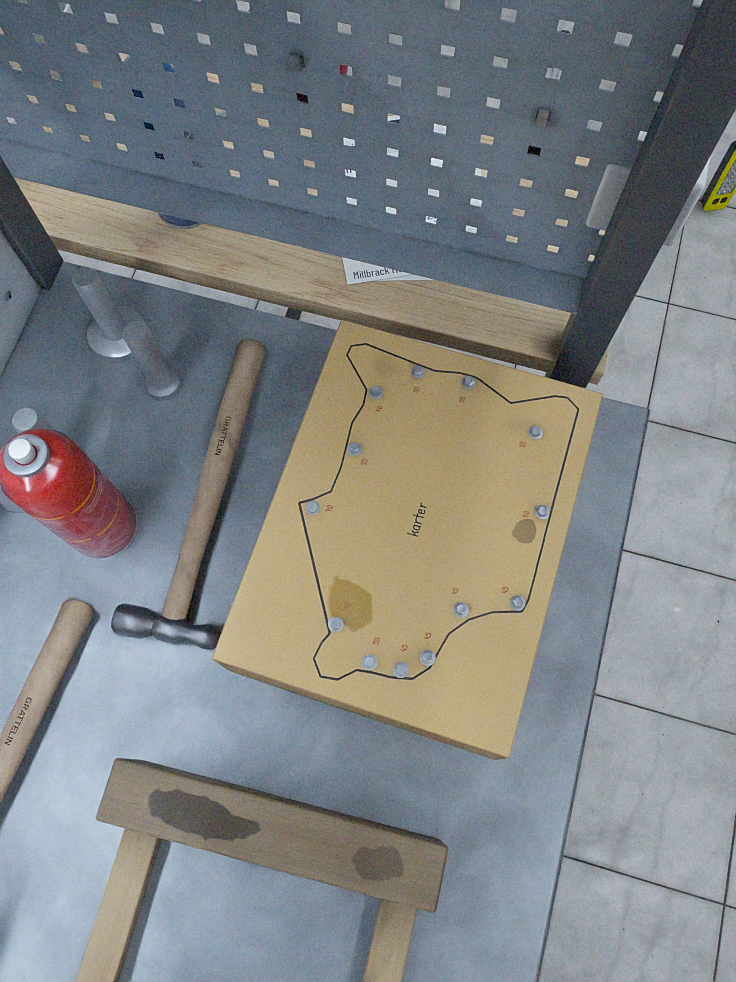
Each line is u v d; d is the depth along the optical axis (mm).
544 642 762
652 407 1821
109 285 885
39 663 733
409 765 728
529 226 738
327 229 804
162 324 870
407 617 691
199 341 863
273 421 834
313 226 805
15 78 747
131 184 821
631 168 643
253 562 707
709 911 1501
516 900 693
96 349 847
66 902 694
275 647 684
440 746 733
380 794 720
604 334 783
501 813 715
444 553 709
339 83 646
